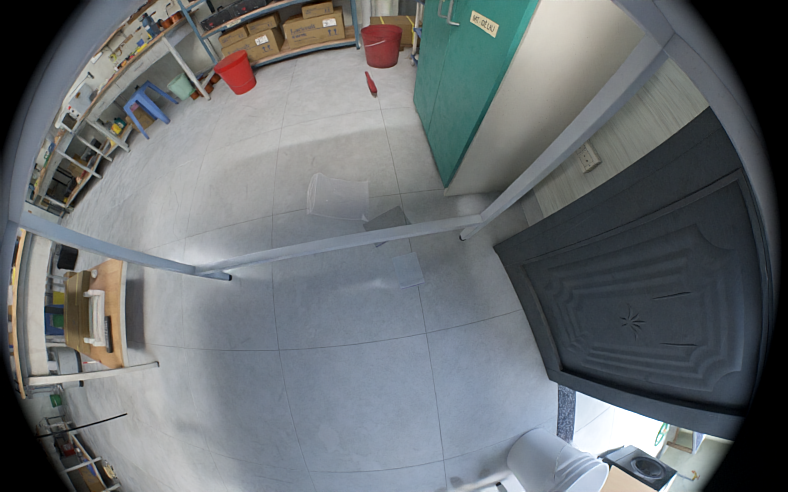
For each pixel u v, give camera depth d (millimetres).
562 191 585
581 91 290
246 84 1039
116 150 1141
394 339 709
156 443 485
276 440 592
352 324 723
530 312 672
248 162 912
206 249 795
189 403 602
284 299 743
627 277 278
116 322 461
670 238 160
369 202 841
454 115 539
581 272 415
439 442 600
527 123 432
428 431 615
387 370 681
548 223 461
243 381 655
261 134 962
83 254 794
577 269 424
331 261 780
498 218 824
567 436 552
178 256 787
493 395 645
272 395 646
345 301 743
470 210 833
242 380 656
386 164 889
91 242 184
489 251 788
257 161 911
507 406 629
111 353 417
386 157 900
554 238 461
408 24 971
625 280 284
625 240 268
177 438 529
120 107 817
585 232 357
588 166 426
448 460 575
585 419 569
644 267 229
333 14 893
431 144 808
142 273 761
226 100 1093
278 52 1093
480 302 739
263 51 1037
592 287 386
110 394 511
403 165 888
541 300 615
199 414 592
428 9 421
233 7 577
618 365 312
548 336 594
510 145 530
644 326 236
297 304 739
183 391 616
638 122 227
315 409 638
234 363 672
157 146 1029
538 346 669
